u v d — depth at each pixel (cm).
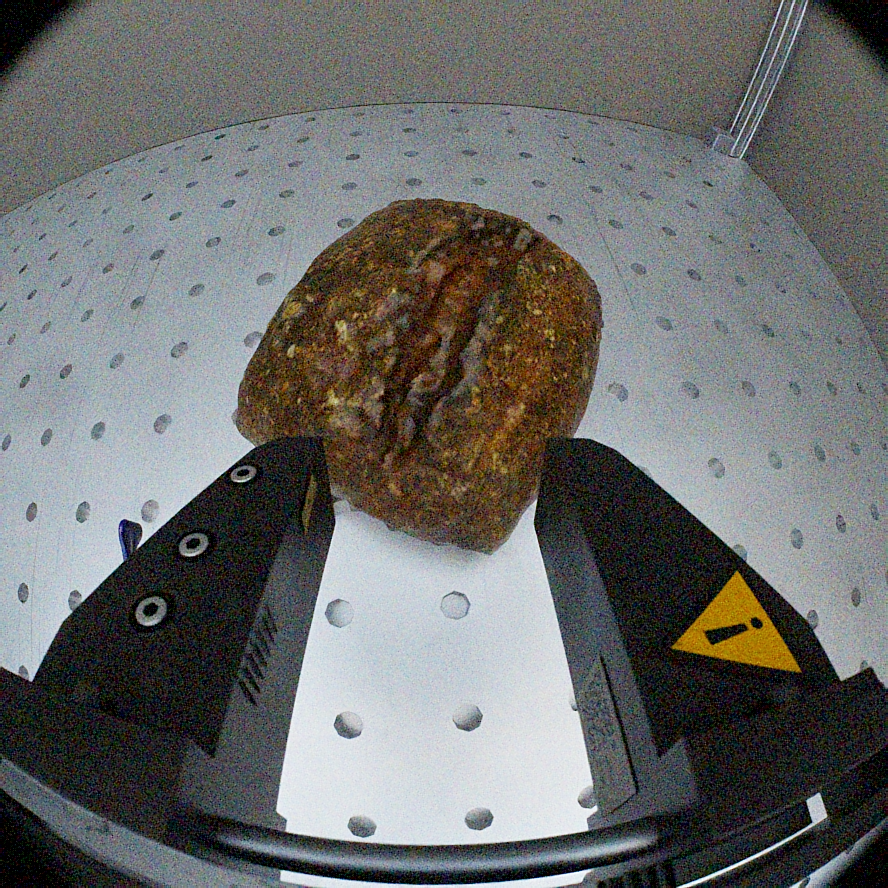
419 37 31.2
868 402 25.4
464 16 29.2
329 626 18.0
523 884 12.9
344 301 15.0
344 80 34.8
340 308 15.0
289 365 15.7
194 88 31.0
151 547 6.4
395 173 31.7
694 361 25.1
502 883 12.9
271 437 16.6
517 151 34.4
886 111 16.7
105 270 27.2
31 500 18.9
